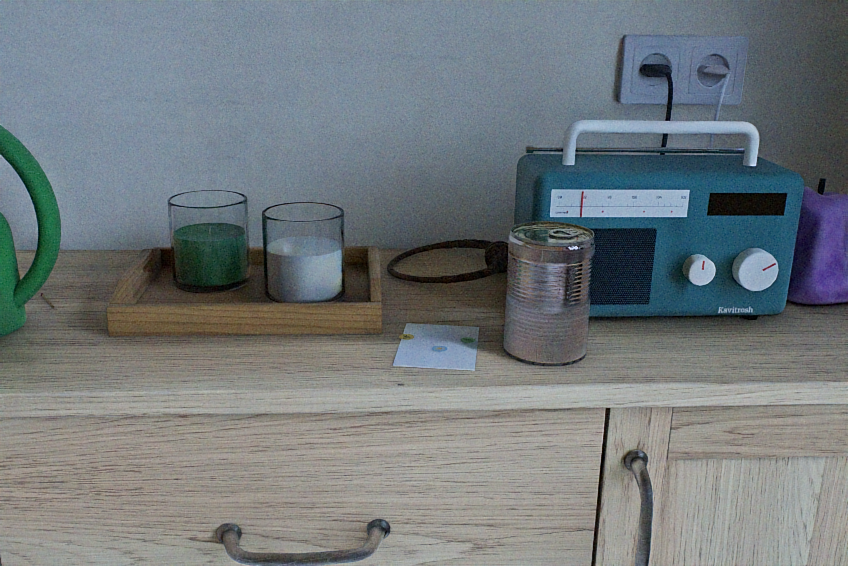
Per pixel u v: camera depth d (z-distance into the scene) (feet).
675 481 2.577
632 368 2.495
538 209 2.679
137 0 3.268
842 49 3.528
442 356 2.541
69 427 2.348
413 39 3.388
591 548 2.597
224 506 2.459
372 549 2.415
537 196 2.671
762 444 2.530
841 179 3.702
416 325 2.771
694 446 2.515
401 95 3.452
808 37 3.502
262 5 3.307
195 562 2.509
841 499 2.642
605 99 3.519
